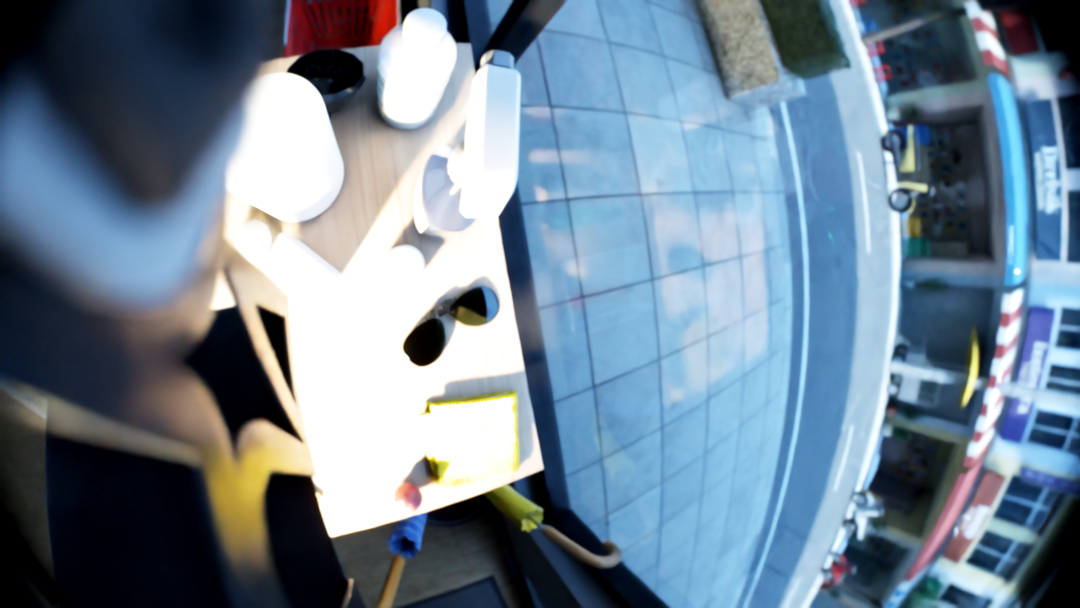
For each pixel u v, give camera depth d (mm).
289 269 251
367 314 348
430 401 385
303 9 604
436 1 614
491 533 1305
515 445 424
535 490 847
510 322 420
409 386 374
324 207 303
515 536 1073
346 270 334
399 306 363
